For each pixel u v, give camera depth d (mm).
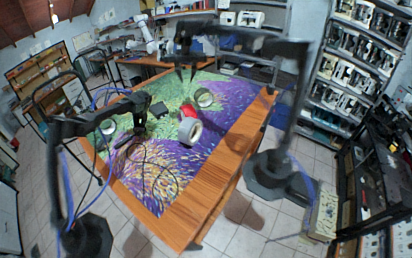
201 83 1025
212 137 636
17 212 745
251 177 486
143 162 525
